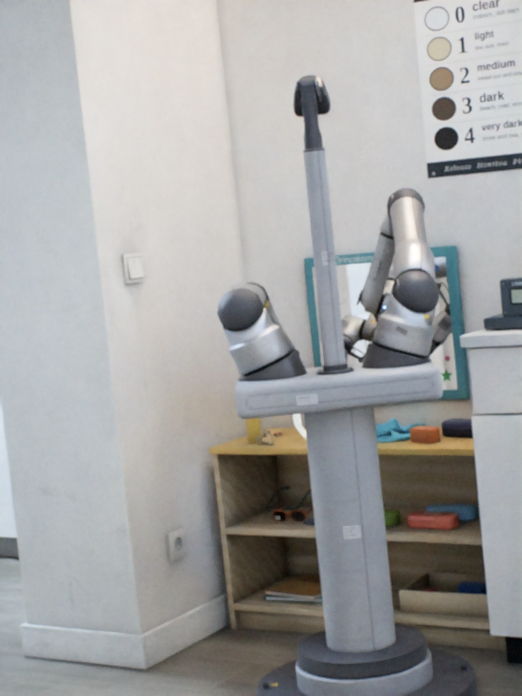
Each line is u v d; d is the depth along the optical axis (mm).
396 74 4004
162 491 3977
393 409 4150
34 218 3882
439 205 3985
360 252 4141
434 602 3841
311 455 3373
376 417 4185
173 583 4005
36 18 3786
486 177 3898
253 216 4326
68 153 3787
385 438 3913
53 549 4005
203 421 4158
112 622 3921
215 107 4271
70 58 3741
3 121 3896
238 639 4056
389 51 4006
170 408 4023
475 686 3392
